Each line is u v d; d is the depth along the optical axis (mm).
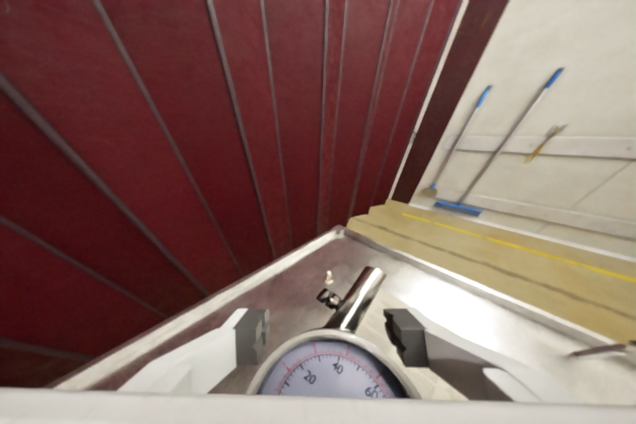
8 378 568
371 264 329
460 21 1285
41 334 531
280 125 784
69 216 466
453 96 1501
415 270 314
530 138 1320
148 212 560
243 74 553
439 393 168
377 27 800
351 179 1351
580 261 1272
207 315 242
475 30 1259
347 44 801
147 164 522
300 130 829
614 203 1217
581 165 1234
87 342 637
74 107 378
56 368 622
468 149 1593
